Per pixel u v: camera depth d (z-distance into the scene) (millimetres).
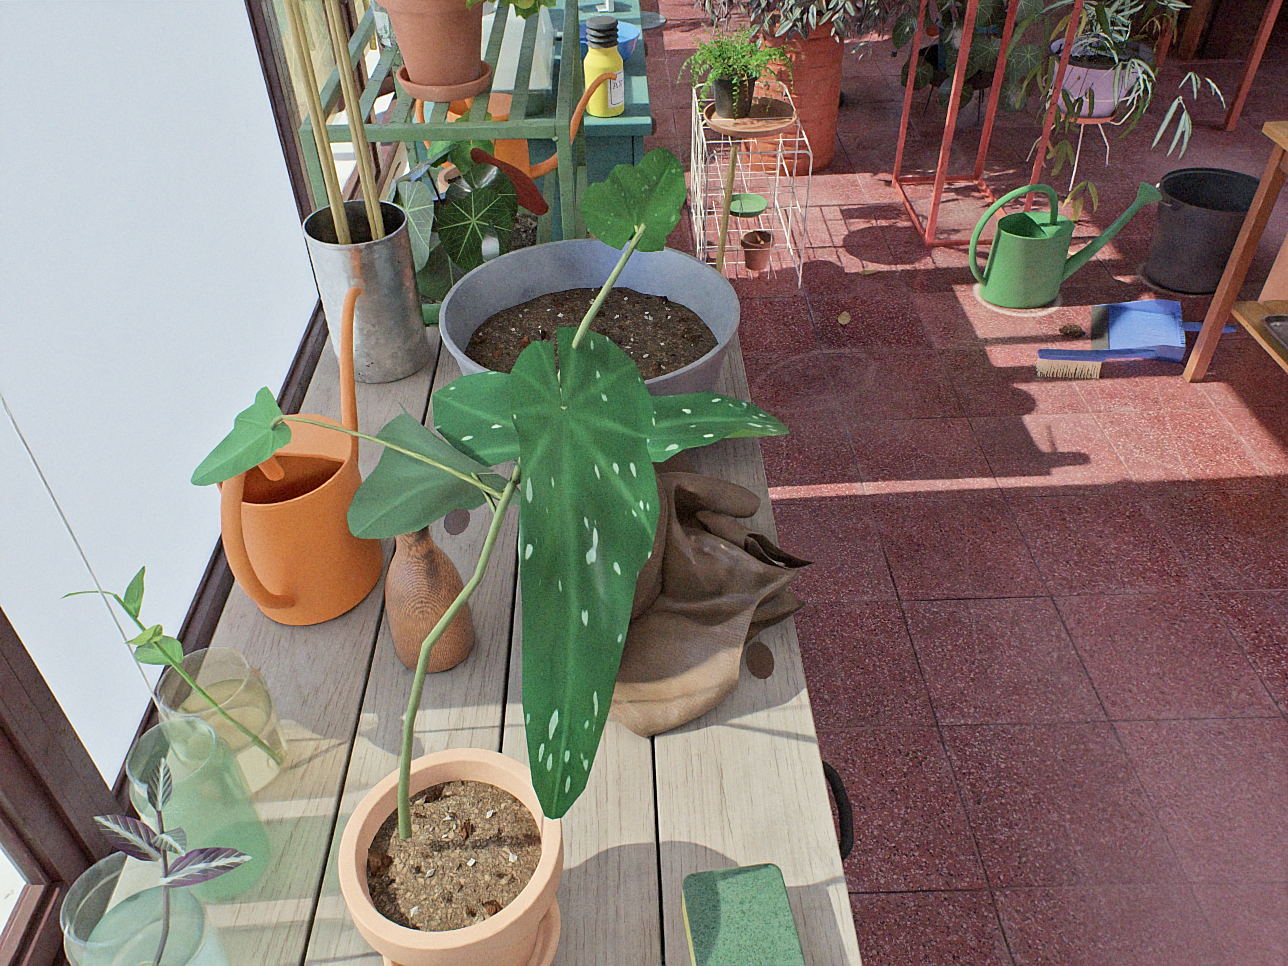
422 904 576
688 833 725
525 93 1232
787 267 3133
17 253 910
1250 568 2125
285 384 1587
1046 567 2133
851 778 1753
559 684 407
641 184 467
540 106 1788
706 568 851
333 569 854
